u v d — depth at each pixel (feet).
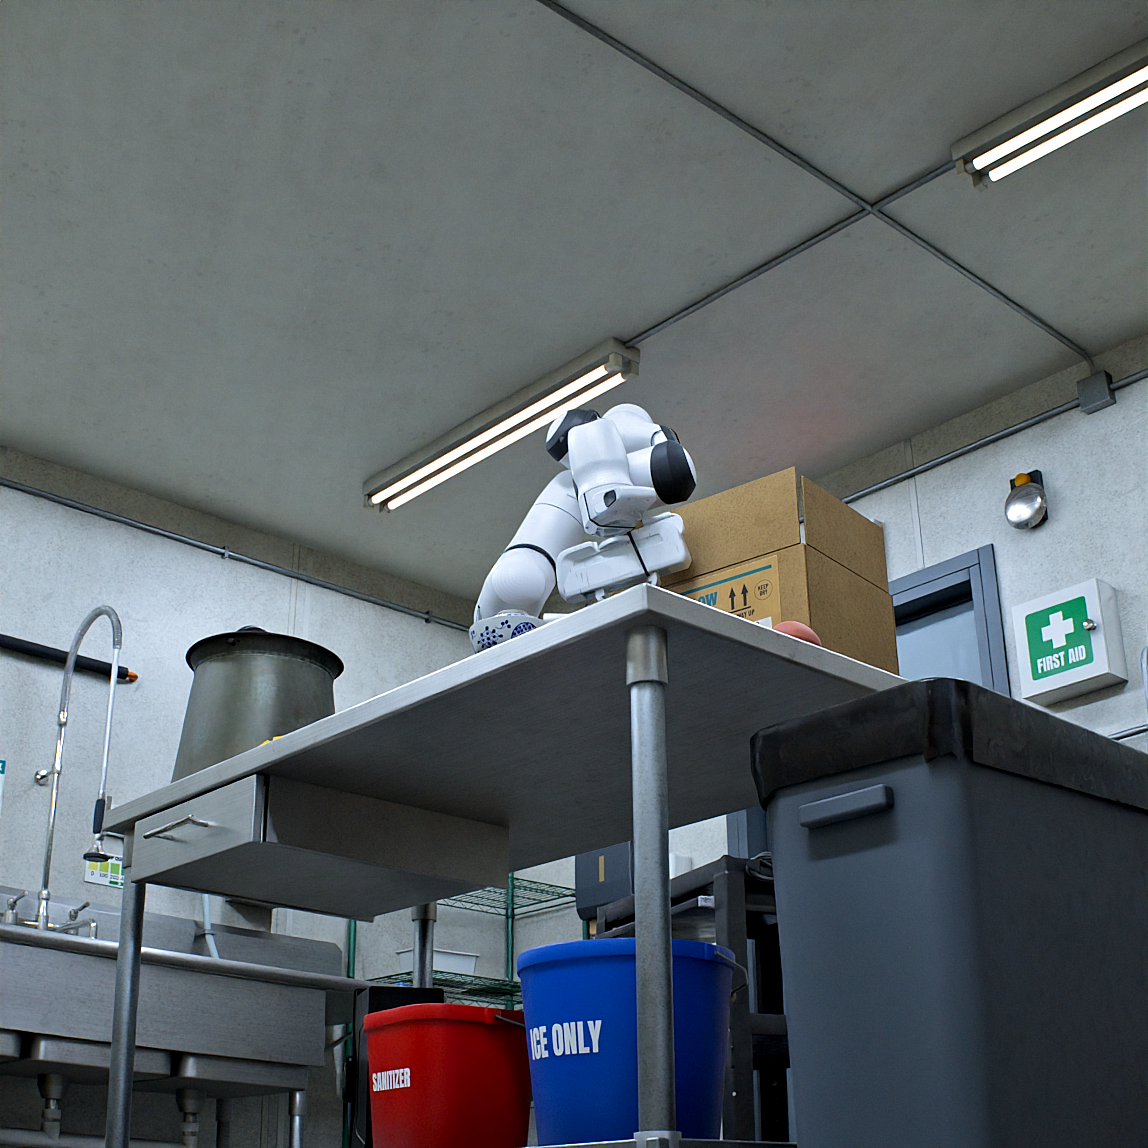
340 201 12.825
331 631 18.887
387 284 13.954
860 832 5.612
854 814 5.607
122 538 17.271
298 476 17.329
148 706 16.861
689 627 6.315
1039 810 5.739
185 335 14.652
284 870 8.607
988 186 12.653
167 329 14.548
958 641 15.860
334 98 11.641
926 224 13.152
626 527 7.876
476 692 6.993
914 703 5.540
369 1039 7.269
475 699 7.078
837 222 13.142
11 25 10.737
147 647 17.076
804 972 5.634
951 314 14.431
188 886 9.001
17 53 11.014
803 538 17.405
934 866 5.349
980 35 11.002
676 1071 6.111
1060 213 12.969
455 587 20.177
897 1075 5.231
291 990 14.536
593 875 17.883
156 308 14.217
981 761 5.505
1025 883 5.539
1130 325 14.557
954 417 16.214
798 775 5.863
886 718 5.615
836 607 7.519
